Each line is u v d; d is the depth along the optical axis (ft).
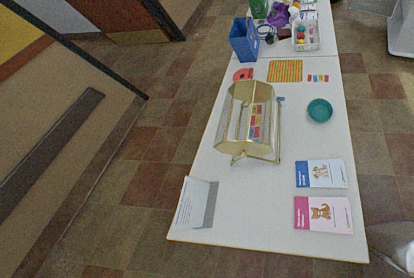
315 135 2.912
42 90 4.172
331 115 2.933
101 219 4.516
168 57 8.201
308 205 2.321
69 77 4.641
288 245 2.135
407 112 5.316
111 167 5.317
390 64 6.490
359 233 2.129
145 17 7.795
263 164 2.729
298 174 2.556
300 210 2.298
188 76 7.296
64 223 4.455
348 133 2.871
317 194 2.415
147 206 4.577
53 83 4.352
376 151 4.756
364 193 4.225
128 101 6.096
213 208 2.453
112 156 5.518
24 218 3.858
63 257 4.131
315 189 2.453
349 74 6.424
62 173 4.457
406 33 5.719
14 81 3.786
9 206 3.625
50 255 4.176
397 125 5.114
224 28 9.127
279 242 2.161
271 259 3.716
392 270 1.964
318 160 2.640
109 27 8.300
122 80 5.888
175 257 3.908
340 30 7.984
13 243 3.709
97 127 5.204
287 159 2.734
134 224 4.369
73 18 8.901
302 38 4.254
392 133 4.994
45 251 4.131
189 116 6.105
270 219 2.307
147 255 3.982
